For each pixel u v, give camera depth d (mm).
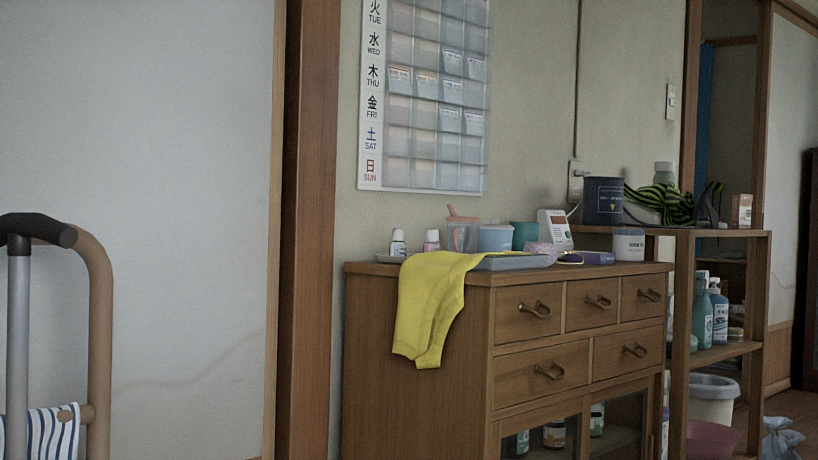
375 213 1989
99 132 1460
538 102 2504
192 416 1634
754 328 2778
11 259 1026
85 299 1455
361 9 1922
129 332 1522
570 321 1875
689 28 3268
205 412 1657
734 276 5112
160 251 1563
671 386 2296
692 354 2462
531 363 1760
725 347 2616
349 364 1873
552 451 2063
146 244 1540
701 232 2327
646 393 2245
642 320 2155
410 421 1762
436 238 1936
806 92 4528
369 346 1835
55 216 1408
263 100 1730
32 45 1366
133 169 1513
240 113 1687
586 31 2700
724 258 4925
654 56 3083
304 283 1806
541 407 1806
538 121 2509
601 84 2791
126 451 1529
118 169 1491
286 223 1800
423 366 1716
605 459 2365
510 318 1692
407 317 1723
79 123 1432
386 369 1804
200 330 1639
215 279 1660
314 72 1799
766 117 4060
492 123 2331
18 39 1348
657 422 2267
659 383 2263
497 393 1669
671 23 3180
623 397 2329
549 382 1818
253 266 1730
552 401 1834
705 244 5246
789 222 4409
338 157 1888
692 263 2283
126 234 1509
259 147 1728
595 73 2757
